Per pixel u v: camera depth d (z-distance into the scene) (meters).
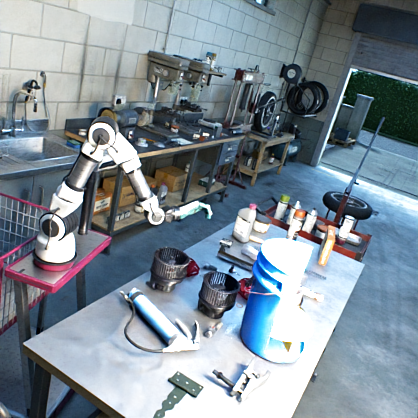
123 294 1.634
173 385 1.330
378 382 2.969
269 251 1.635
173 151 3.860
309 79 8.600
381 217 6.691
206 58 4.809
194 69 4.274
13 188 2.513
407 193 8.746
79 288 2.200
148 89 4.272
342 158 10.558
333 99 8.460
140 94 4.191
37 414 1.455
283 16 6.500
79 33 3.256
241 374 1.450
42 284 1.637
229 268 2.114
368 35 7.900
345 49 8.167
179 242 4.174
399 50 7.705
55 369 1.286
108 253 3.641
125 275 3.408
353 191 7.774
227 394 1.352
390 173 10.313
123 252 3.731
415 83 7.682
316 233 2.922
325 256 2.401
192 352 1.490
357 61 8.086
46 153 3.200
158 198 4.302
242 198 5.864
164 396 1.282
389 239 5.819
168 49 4.306
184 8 4.279
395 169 10.999
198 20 4.573
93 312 1.554
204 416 1.251
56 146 3.136
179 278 1.748
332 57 8.307
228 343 1.583
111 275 3.359
